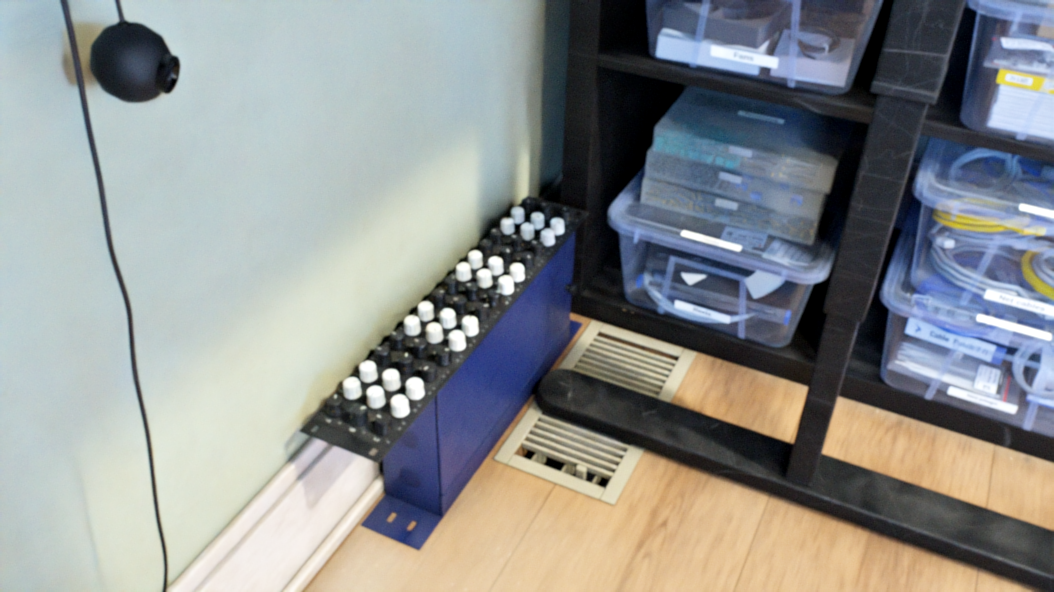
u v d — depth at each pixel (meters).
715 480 1.118
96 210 0.630
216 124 0.711
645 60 1.120
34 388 0.625
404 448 1.027
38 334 0.616
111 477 0.715
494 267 1.093
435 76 0.988
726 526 1.063
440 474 1.024
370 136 0.907
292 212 0.828
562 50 1.277
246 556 0.887
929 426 1.198
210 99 0.698
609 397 1.184
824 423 1.016
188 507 0.811
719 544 1.043
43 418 0.639
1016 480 1.128
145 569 0.782
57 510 0.674
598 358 1.288
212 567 0.852
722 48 1.068
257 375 0.849
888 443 1.172
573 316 1.362
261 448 0.887
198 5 0.662
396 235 1.007
